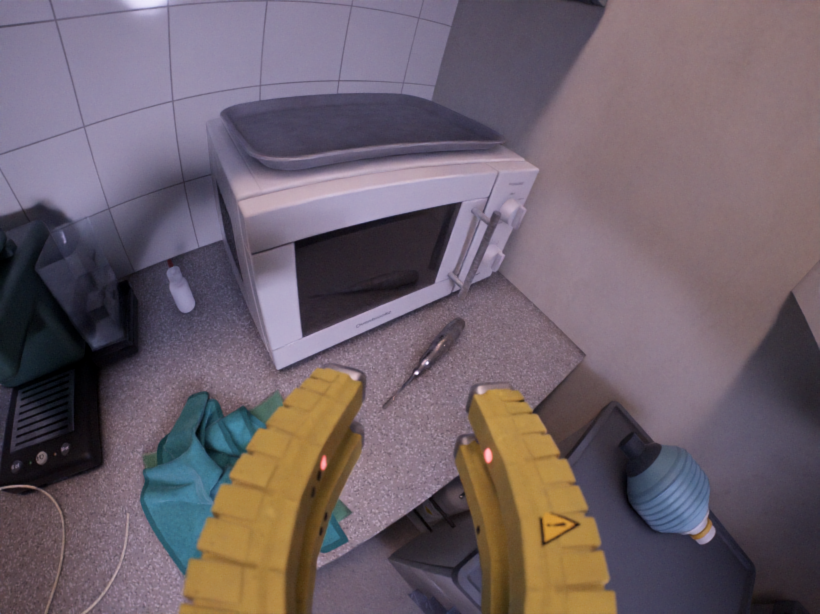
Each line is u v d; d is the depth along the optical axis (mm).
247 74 371
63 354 247
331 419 100
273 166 275
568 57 379
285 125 367
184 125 360
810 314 174
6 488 139
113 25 180
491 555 85
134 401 315
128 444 275
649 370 472
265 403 380
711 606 244
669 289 406
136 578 175
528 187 484
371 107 495
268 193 259
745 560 289
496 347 538
